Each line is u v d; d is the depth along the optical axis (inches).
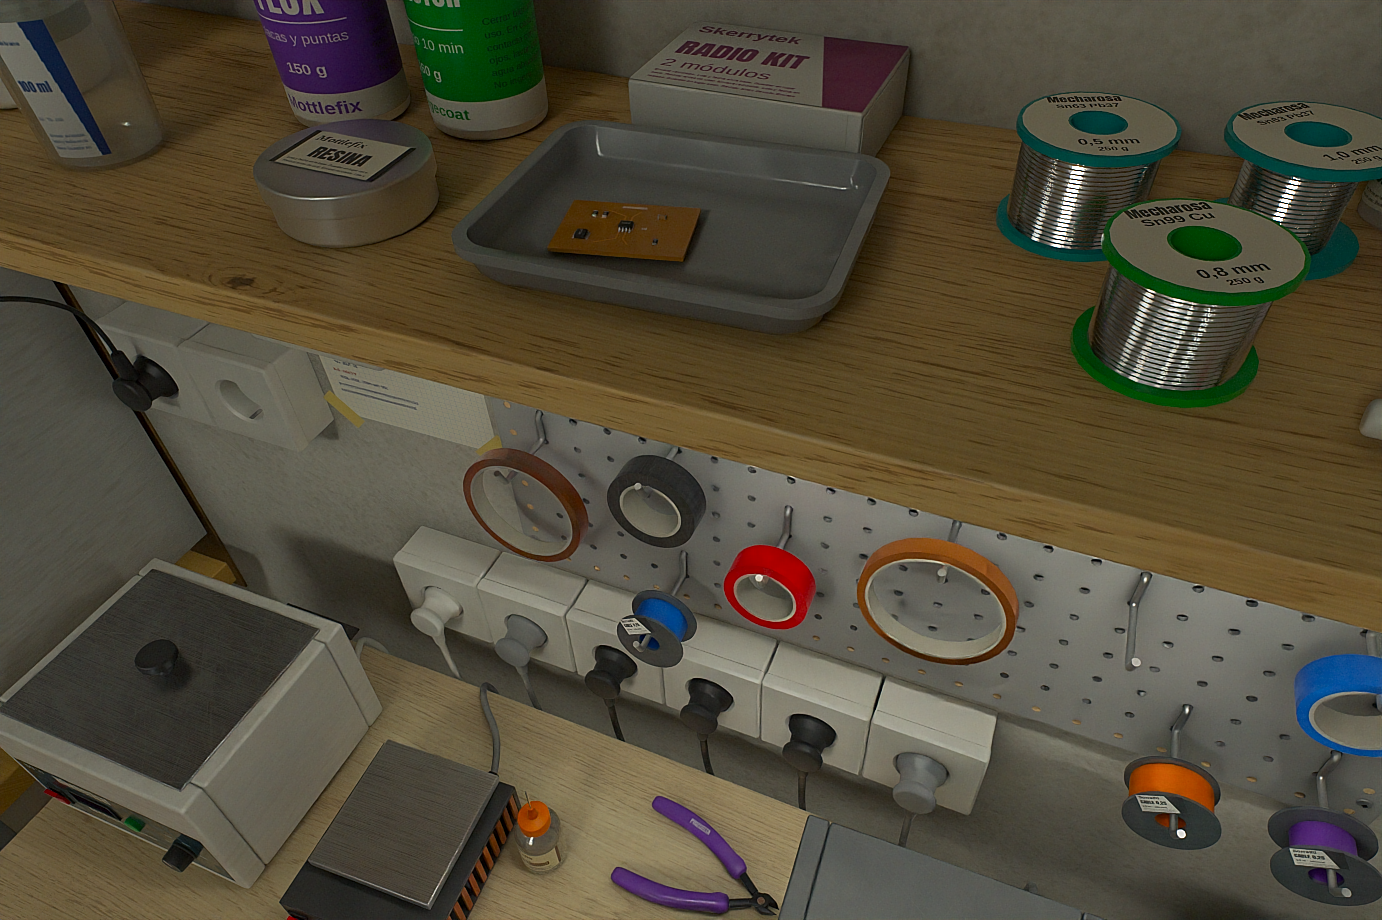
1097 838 28.88
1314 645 19.60
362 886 26.75
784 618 23.26
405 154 13.91
